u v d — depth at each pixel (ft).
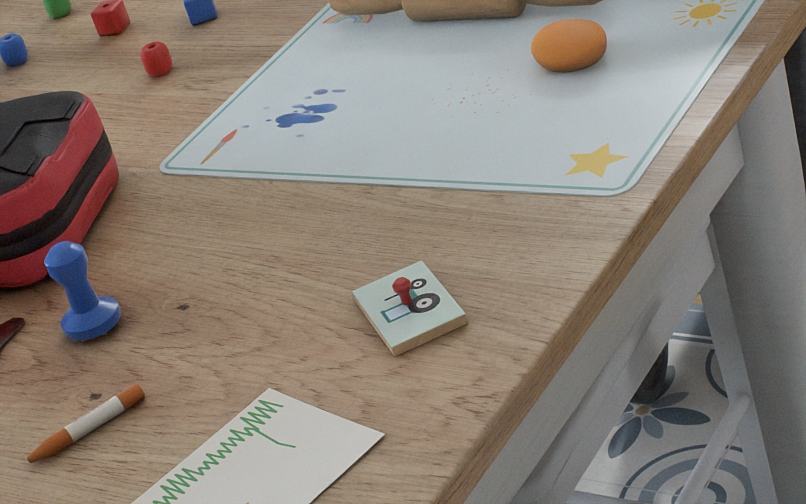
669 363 7.337
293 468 3.292
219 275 3.986
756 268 4.674
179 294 3.964
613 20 4.516
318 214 4.098
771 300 4.714
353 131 4.394
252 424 3.448
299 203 4.169
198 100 4.833
